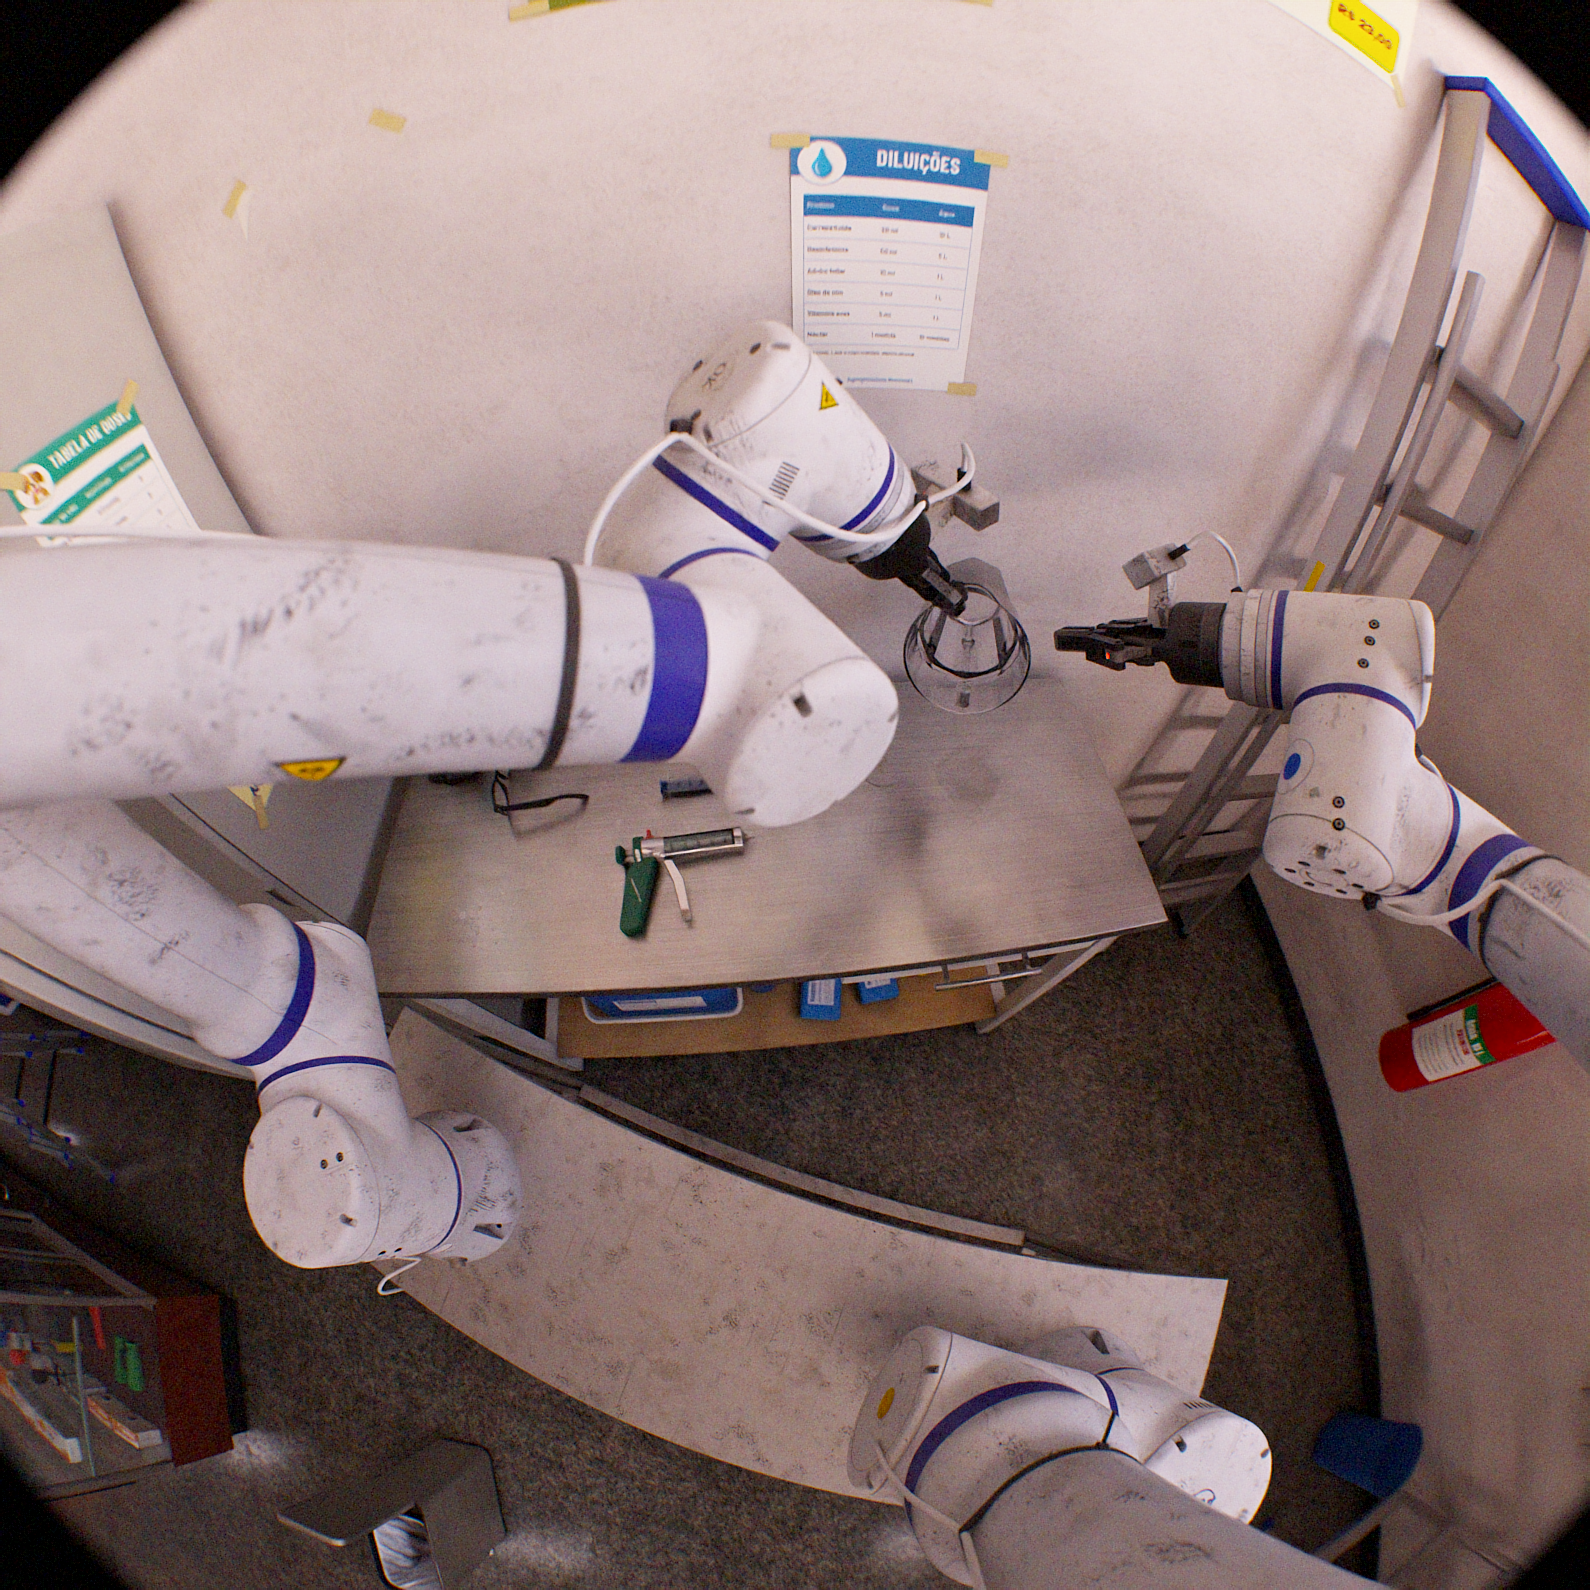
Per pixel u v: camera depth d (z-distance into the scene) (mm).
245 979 319
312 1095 351
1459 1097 766
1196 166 282
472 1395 837
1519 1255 442
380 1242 324
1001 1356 317
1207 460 631
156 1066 1141
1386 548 729
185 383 305
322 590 120
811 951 699
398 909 703
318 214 235
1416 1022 862
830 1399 432
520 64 183
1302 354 458
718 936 707
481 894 724
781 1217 554
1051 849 787
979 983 767
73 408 165
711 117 276
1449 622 800
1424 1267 704
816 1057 1422
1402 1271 769
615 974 673
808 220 383
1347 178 221
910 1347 348
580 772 844
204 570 94
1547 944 141
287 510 513
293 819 630
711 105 265
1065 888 753
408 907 705
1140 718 1163
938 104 272
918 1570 623
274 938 363
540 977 665
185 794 427
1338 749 271
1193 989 1512
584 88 224
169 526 352
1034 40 194
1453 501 600
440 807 802
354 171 215
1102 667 1015
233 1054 309
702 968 683
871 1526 714
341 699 131
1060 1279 504
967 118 283
